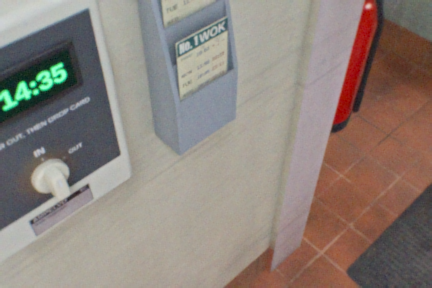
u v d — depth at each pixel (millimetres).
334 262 1631
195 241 1096
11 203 447
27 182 446
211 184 993
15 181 435
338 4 894
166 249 1017
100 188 529
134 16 595
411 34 2250
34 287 768
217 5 630
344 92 1228
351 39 1019
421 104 2136
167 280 1110
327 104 1128
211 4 623
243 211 1194
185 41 600
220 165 973
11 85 371
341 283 1581
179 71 625
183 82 643
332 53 993
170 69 618
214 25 621
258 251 1454
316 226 1724
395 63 2322
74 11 379
